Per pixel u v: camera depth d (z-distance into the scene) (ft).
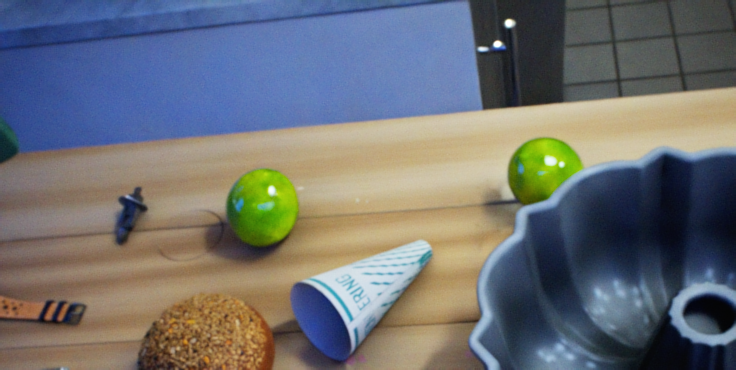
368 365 2.085
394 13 3.901
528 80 7.188
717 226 1.995
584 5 8.409
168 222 2.458
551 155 2.130
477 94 4.229
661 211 1.996
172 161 2.602
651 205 1.967
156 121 4.437
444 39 3.995
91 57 4.147
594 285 2.045
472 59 4.074
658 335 1.705
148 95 4.310
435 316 2.138
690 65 7.718
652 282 2.048
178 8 3.919
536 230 1.880
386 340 2.119
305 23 3.958
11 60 4.179
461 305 2.146
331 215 2.386
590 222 1.967
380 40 4.013
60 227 2.510
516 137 2.449
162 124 4.450
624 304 2.046
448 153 2.452
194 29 4.005
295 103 4.314
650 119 2.413
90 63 4.174
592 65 7.905
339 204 2.401
